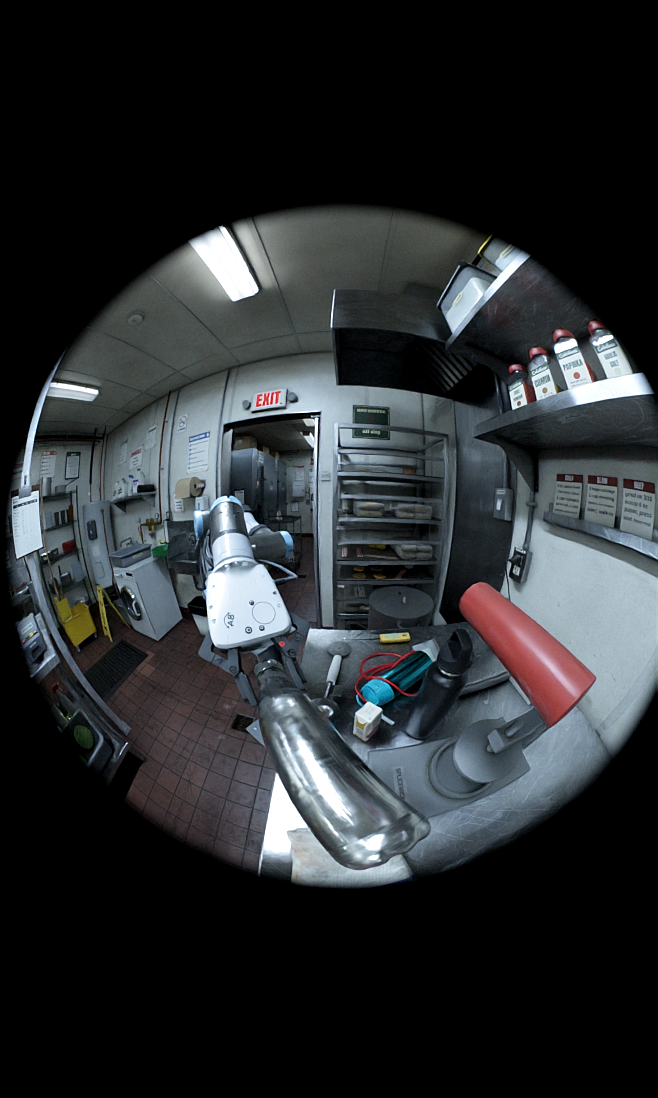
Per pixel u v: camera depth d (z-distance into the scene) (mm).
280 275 329
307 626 241
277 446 5044
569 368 103
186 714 755
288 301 578
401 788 151
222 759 544
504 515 608
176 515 1612
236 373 1273
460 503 1011
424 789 139
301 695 164
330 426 1456
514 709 263
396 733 293
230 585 220
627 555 125
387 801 50
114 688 551
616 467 132
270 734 110
